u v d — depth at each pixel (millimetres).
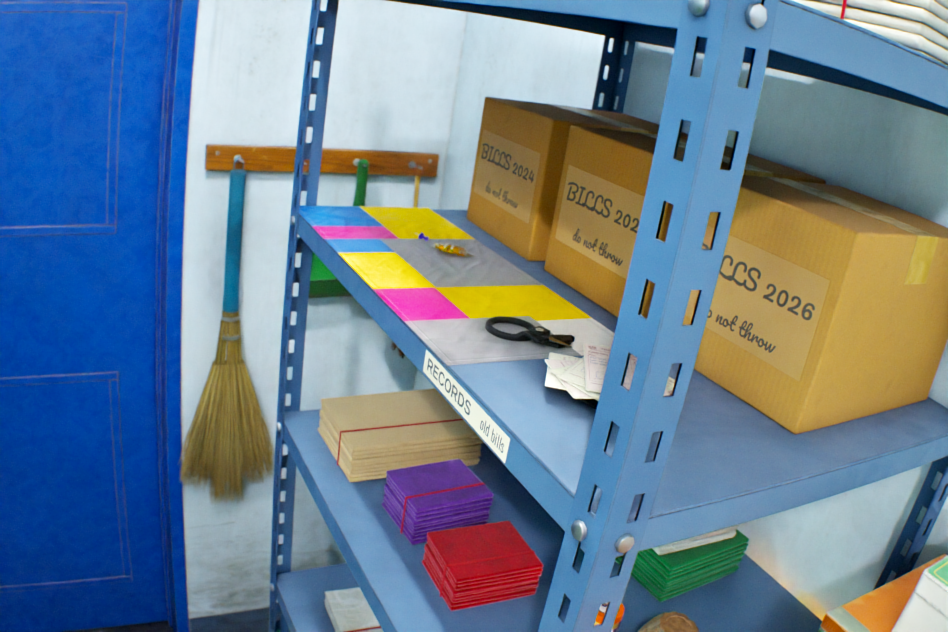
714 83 415
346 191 1933
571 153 990
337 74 1803
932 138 835
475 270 1014
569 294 982
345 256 992
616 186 912
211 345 1935
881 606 716
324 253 1057
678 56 438
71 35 1599
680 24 433
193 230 1801
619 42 1322
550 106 1195
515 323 853
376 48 1817
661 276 464
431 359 765
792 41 433
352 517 1080
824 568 1009
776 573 1091
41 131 1654
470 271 1007
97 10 1601
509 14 1210
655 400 494
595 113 1209
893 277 679
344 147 1885
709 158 435
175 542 2107
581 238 980
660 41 1229
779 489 614
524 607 954
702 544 1019
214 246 1840
